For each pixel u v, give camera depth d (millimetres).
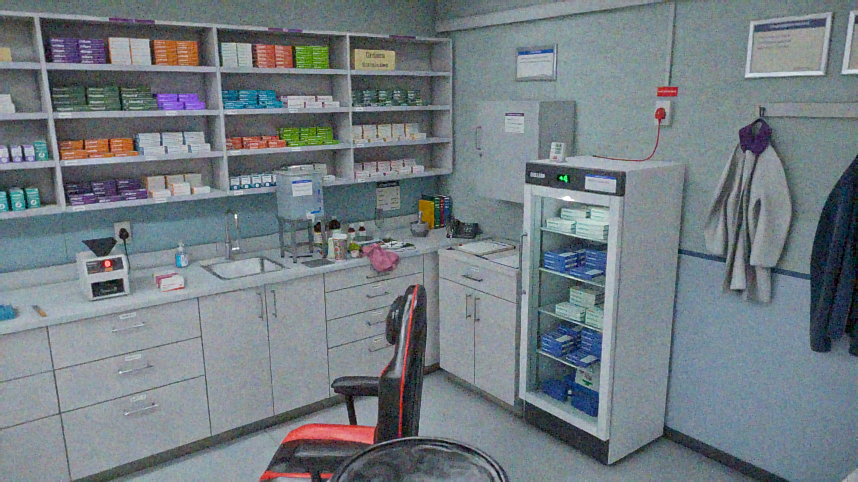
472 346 3800
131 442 3046
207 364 3211
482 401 3853
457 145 4475
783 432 2909
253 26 3449
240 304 3263
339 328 3662
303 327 3515
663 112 3101
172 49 3251
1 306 2817
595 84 3461
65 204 3048
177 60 3279
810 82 2608
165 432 3139
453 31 4333
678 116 3098
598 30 3395
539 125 3441
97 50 3032
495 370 3660
